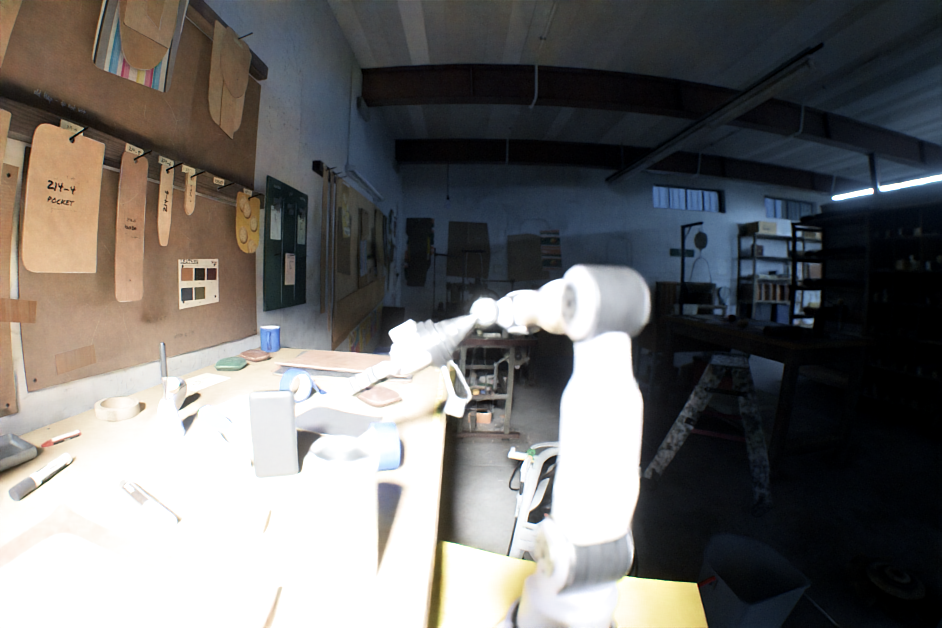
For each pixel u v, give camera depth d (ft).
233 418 2.476
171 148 3.184
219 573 1.034
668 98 8.947
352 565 1.001
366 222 10.869
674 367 10.867
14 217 1.735
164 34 2.554
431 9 7.207
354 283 10.174
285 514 1.448
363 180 10.084
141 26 2.280
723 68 7.535
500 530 5.108
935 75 4.182
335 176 7.834
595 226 17.566
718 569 3.114
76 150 2.003
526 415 10.030
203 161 3.704
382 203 13.877
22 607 0.634
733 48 6.580
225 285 4.274
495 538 4.920
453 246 18.589
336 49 7.783
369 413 2.741
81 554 0.939
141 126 2.759
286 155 5.788
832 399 8.229
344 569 0.995
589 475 0.859
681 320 9.147
